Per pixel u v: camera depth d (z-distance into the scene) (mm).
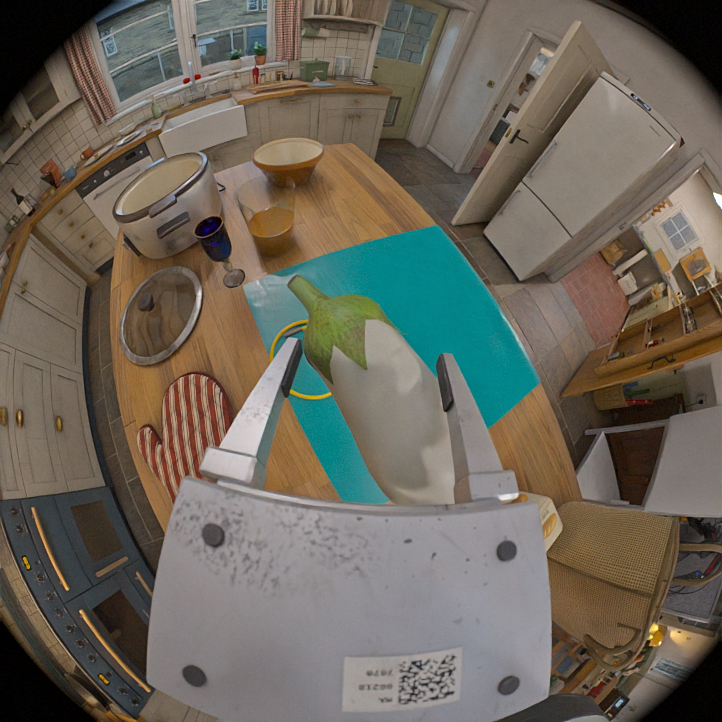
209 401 342
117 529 674
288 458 368
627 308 2468
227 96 822
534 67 1085
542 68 1016
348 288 469
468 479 77
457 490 84
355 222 525
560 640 794
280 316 429
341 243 499
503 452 436
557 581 264
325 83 946
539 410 479
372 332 113
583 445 1547
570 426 1564
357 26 604
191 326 384
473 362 475
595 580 182
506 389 474
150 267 404
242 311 419
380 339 114
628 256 2376
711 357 579
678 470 480
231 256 446
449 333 482
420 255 528
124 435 986
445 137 2020
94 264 1021
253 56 689
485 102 1306
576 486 447
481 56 870
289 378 109
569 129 669
